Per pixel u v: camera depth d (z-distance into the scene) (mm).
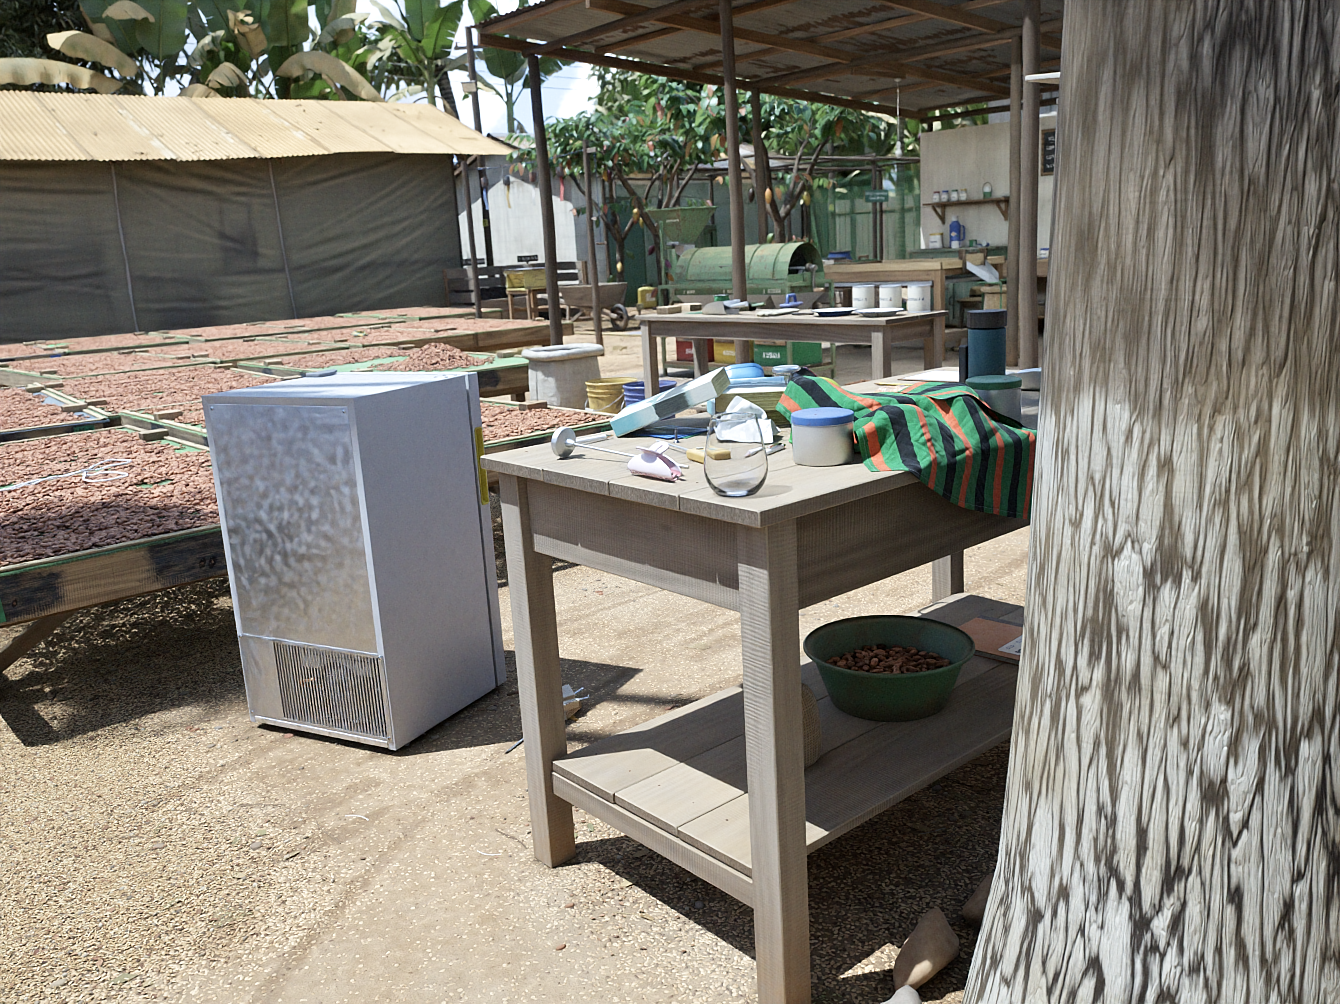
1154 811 1233
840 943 1836
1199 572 1169
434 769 2546
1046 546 1340
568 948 1865
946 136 12279
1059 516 1303
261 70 23261
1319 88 1057
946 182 12390
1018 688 1461
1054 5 8370
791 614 1540
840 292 15806
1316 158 1068
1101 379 1220
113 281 14825
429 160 17600
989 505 1788
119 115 15729
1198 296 1129
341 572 2564
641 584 3843
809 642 2266
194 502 3404
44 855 2263
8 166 13872
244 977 1839
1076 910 1318
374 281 17242
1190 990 1236
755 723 1576
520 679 2060
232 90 24046
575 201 20829
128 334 13542
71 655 3461
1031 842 1385
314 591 2619
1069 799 1314
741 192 7602
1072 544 1285
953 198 12191
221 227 15635
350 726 2666
